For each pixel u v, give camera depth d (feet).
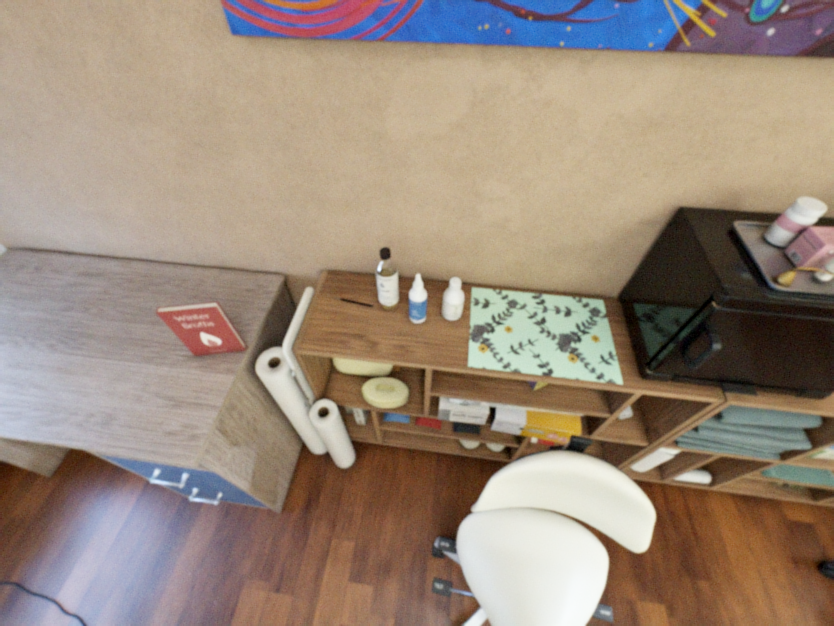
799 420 3.508
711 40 2.064
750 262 2.525
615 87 2.411
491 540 3.215
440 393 3.812
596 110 2.532
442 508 4.996
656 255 3.182
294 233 3.816
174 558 4.666
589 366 3.334
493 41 2.205
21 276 4.276
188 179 3.463
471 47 2.348
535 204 3.166
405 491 5.131
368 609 4.342
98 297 4.068
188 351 3.625
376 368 4.478
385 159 3.031
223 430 3.417
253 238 3.955
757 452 3.887
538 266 3.710
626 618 4.276
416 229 3.555
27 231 4.383
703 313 2.535
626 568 4.570
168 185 3.552
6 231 4.437
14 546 4.758
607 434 4.132
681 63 2.264
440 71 2.478
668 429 3.760
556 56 2.324
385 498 5.077
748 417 3.537
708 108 2.432
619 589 4.442
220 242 4.074
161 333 3.762
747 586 4.452
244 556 4.674
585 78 2.395
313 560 4.643
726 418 3.556
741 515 4.920
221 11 2.382
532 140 2.749
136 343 3.688
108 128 3.159
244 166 3.268
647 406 4.173
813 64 2.182
